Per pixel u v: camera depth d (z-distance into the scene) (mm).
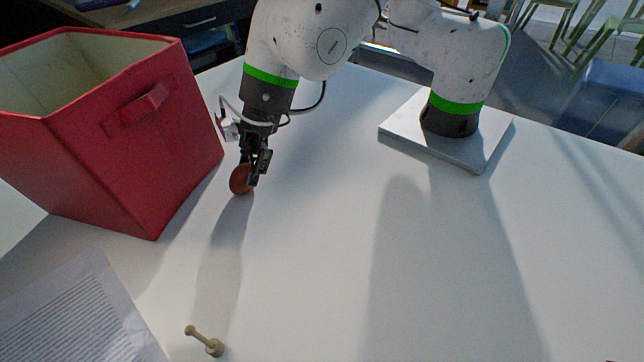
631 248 509
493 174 644
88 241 534
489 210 573
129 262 502
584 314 432
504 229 540
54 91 550
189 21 1327
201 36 1574
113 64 584
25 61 501
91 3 1262
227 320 432
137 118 429
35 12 1707
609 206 576
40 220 569
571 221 551
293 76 483
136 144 449
